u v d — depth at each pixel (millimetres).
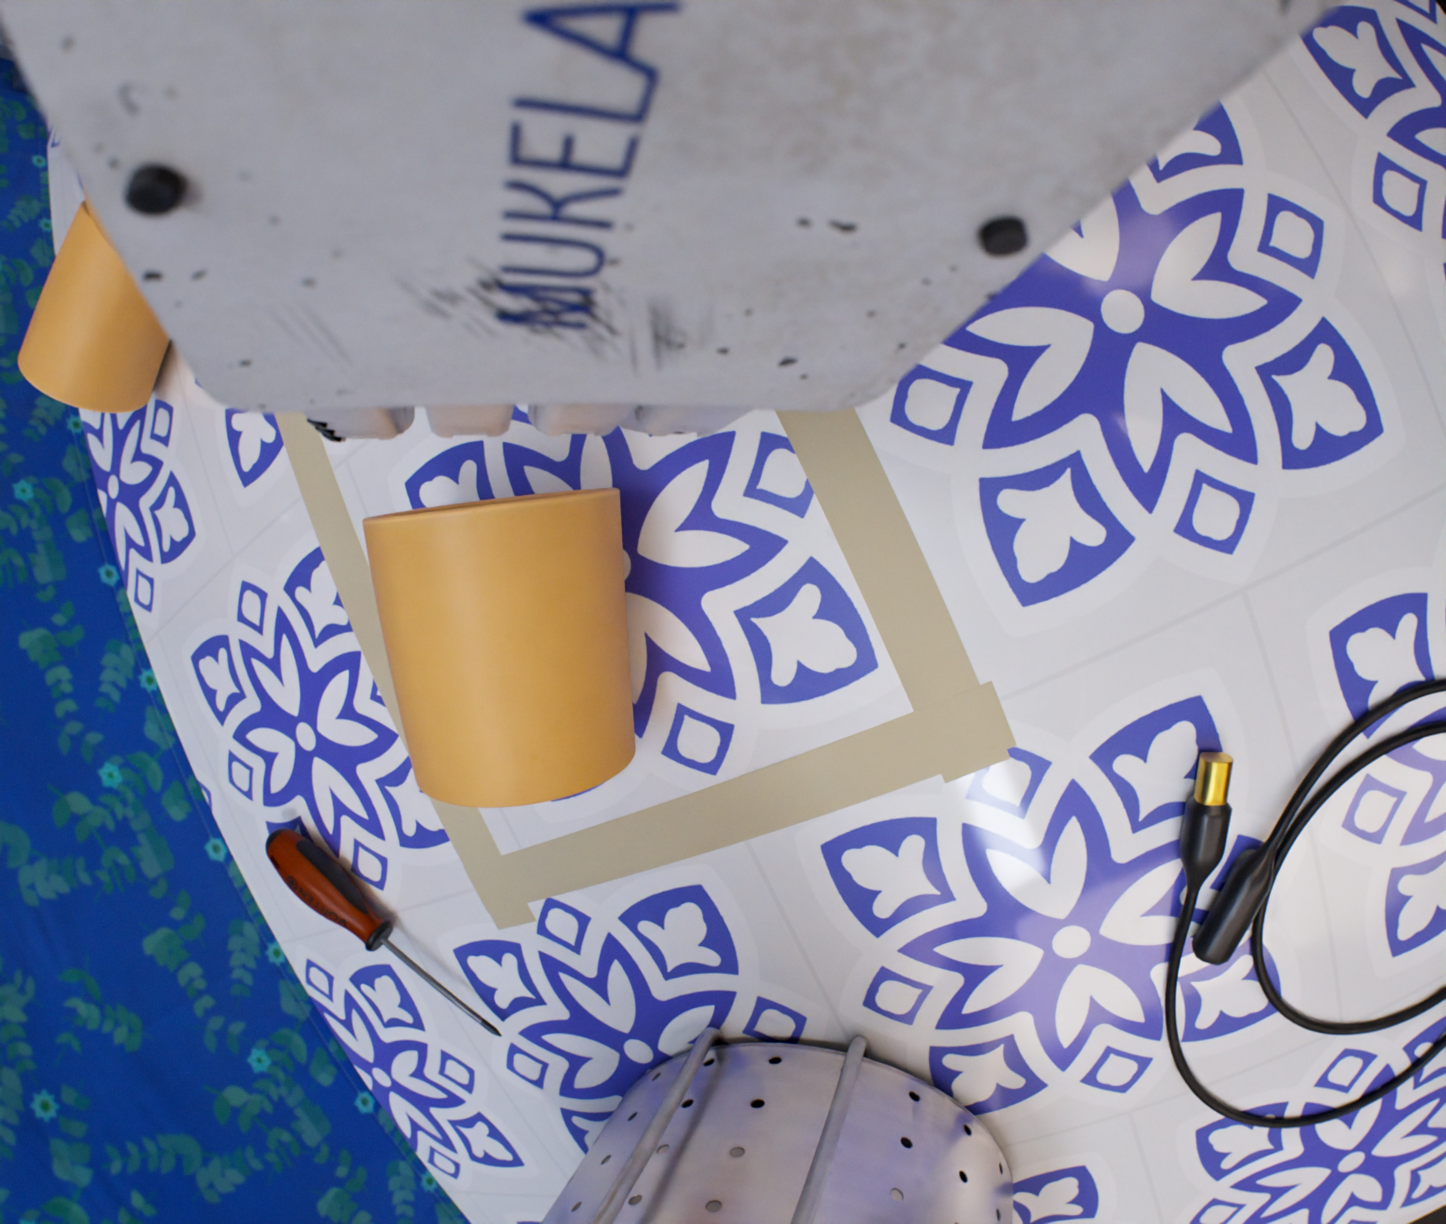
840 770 255
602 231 56
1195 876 214
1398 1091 206
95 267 247
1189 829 213
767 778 263
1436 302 170
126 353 280
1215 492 206
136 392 300
